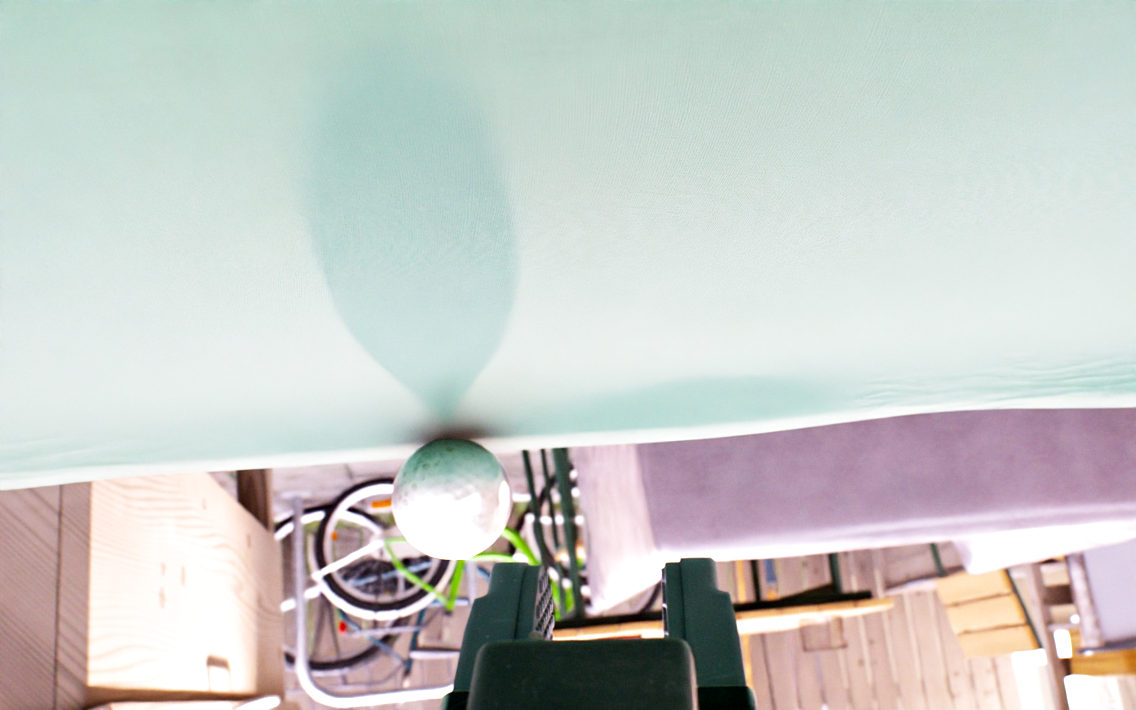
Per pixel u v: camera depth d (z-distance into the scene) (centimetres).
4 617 85.5
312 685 407.4
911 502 120.4
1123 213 27.3
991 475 121.9
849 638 491.1
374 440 39.0
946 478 121.4
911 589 476.3
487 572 447.5
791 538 118.5
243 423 36.8
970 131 22.1
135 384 32.5
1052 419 124.1
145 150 19.5
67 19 15.8
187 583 120.5
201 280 25.5
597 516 156.1
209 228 22.8
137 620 99.8
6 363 29.6
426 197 22.5
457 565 402.2
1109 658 359.2
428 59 17.7
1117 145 23.5
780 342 35.0
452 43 17.3
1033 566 395.6
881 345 36.7
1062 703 382.2
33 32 16.0
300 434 38.0
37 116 18.1
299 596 416.2
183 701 115.1
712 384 38.2
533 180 22.2
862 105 20.6
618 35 17.6
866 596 250.5
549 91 19.0
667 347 34.3
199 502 129.5
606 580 156.4
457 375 35.0
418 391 36.0
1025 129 22.3
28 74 16.9
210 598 132.0
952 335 36.4
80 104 17.9
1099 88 20.9
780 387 39.1
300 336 29.9
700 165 22.3
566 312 30.2
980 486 121.5
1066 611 457.4
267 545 178.9
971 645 294.0
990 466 122.1
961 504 120.9
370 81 18.1
